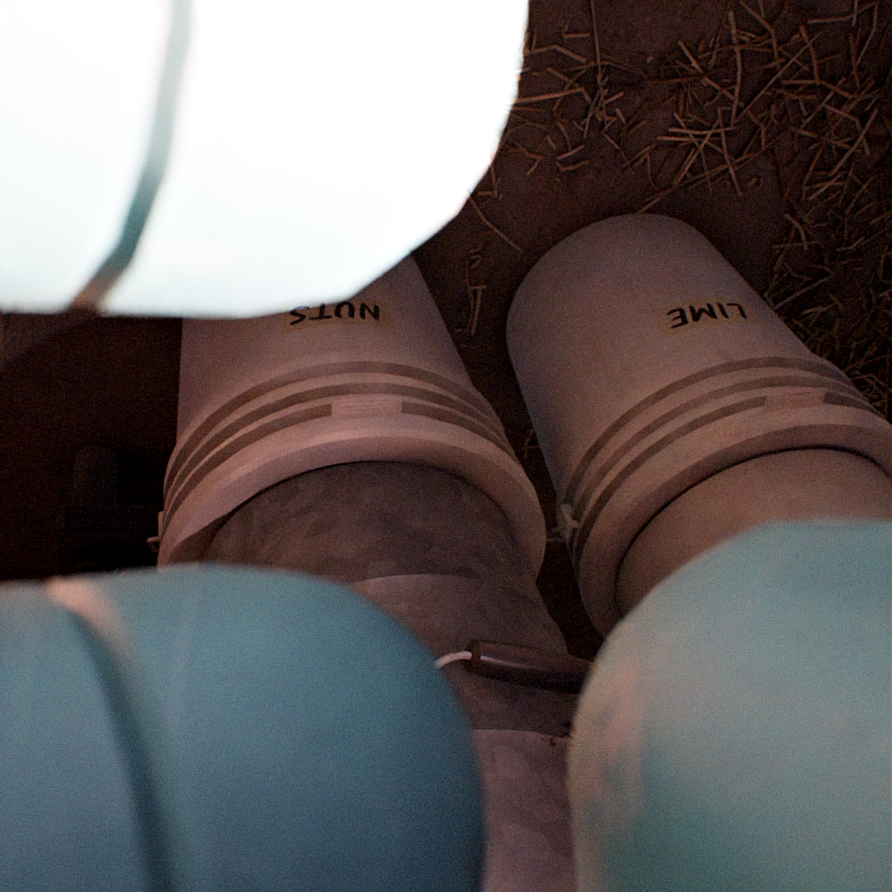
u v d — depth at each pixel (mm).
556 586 1501
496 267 1091
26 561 1254
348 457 716
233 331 858
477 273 1087
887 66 1017
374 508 682
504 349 1171
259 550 682
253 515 711
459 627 611
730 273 1012
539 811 523
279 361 795
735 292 965
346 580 632
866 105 1043
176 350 1084
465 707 562
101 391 1101
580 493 888
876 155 1087
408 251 1045
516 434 1269
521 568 716
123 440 1153
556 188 1039
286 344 810
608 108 989
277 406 749
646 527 832
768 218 1117
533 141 997
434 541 667
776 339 903
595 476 872
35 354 1053
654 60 964
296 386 766
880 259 1188
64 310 1024
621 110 993
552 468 991
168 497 792
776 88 1007
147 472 1193
